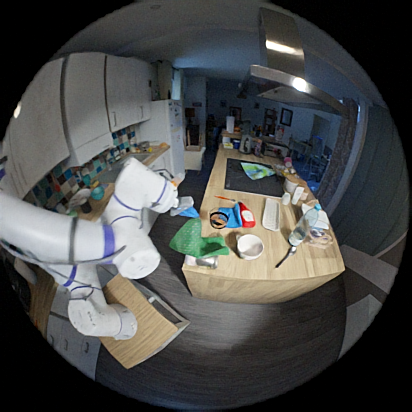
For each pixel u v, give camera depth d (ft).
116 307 1.187
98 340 1.363
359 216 2.937
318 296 2.851
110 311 0.929
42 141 0.982
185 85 10.126
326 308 2.243
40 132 0.825
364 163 2.468
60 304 0.865
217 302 3.501
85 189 3.036
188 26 1.407
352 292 1.789
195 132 12.317
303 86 0.957
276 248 1.933
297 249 1.862
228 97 19.022
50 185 1.982
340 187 4.509
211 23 1.239
